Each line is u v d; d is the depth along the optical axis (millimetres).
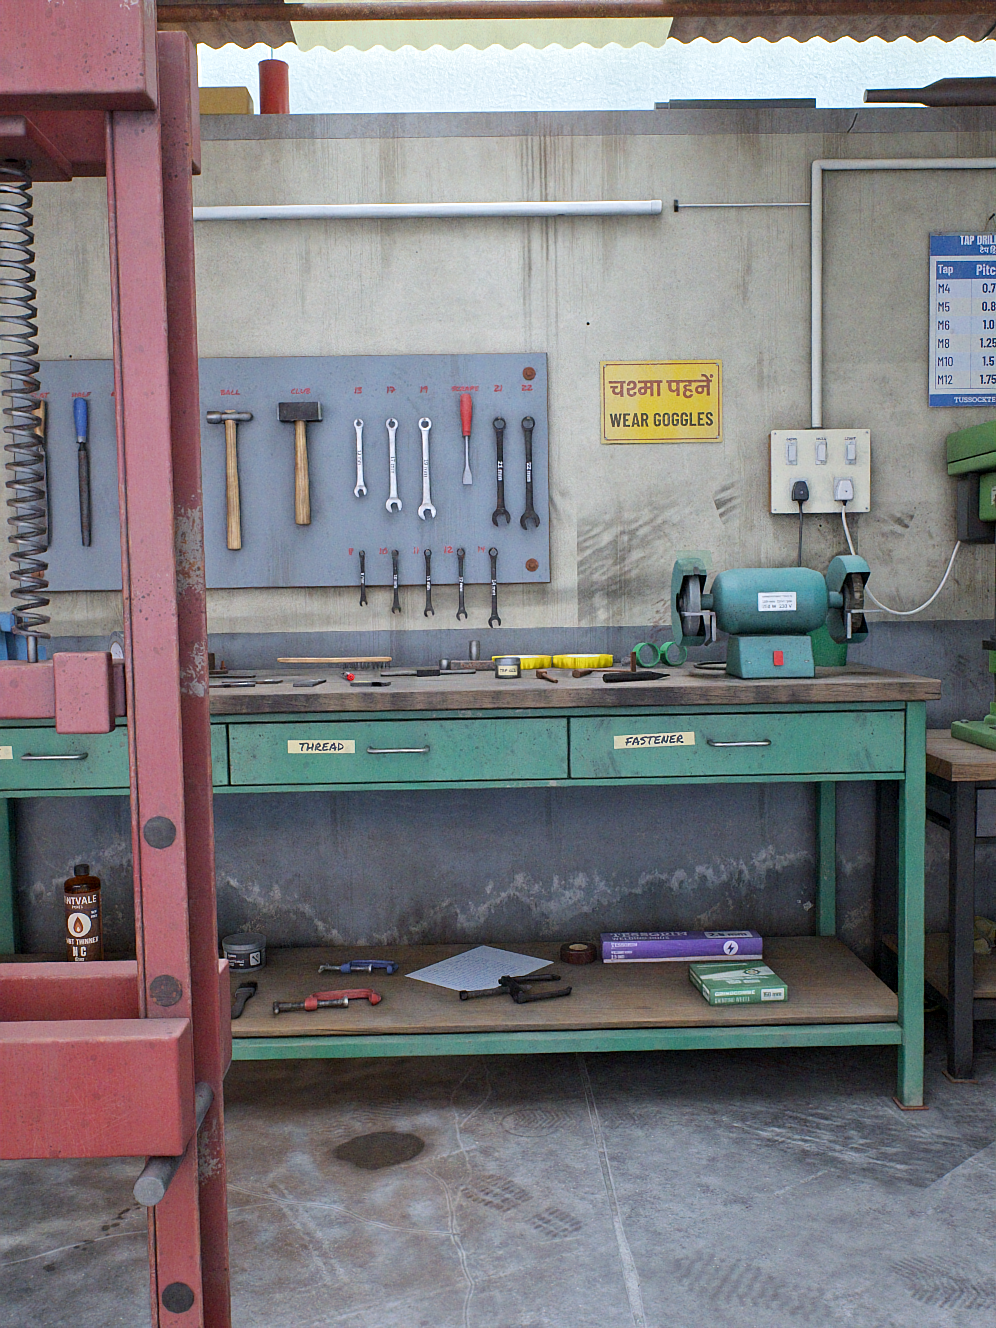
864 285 2903
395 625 2940
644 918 3001
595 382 2908
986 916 3016
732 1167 2141
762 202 2885
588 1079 2536
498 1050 2347
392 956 2822
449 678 2538
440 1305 1745
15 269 2866
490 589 2938
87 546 2894
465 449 2876
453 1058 2658
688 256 2891
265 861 2974
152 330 855
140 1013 889
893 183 2888
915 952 2342
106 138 846
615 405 2910
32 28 806
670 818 2984
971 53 3133
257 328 2885
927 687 2287
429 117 2858
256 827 2968
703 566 2389
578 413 2912
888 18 2952
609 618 2948
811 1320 1694
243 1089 2513
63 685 863
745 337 2907
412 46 3107
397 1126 2328
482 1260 1860
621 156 2872
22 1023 880
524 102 3122
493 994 2533
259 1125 2342
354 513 2900
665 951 2747
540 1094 2463
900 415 2926
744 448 2925
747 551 2942
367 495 2897
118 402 858
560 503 2926
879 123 2877
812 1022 2393
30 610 2922
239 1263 1863
